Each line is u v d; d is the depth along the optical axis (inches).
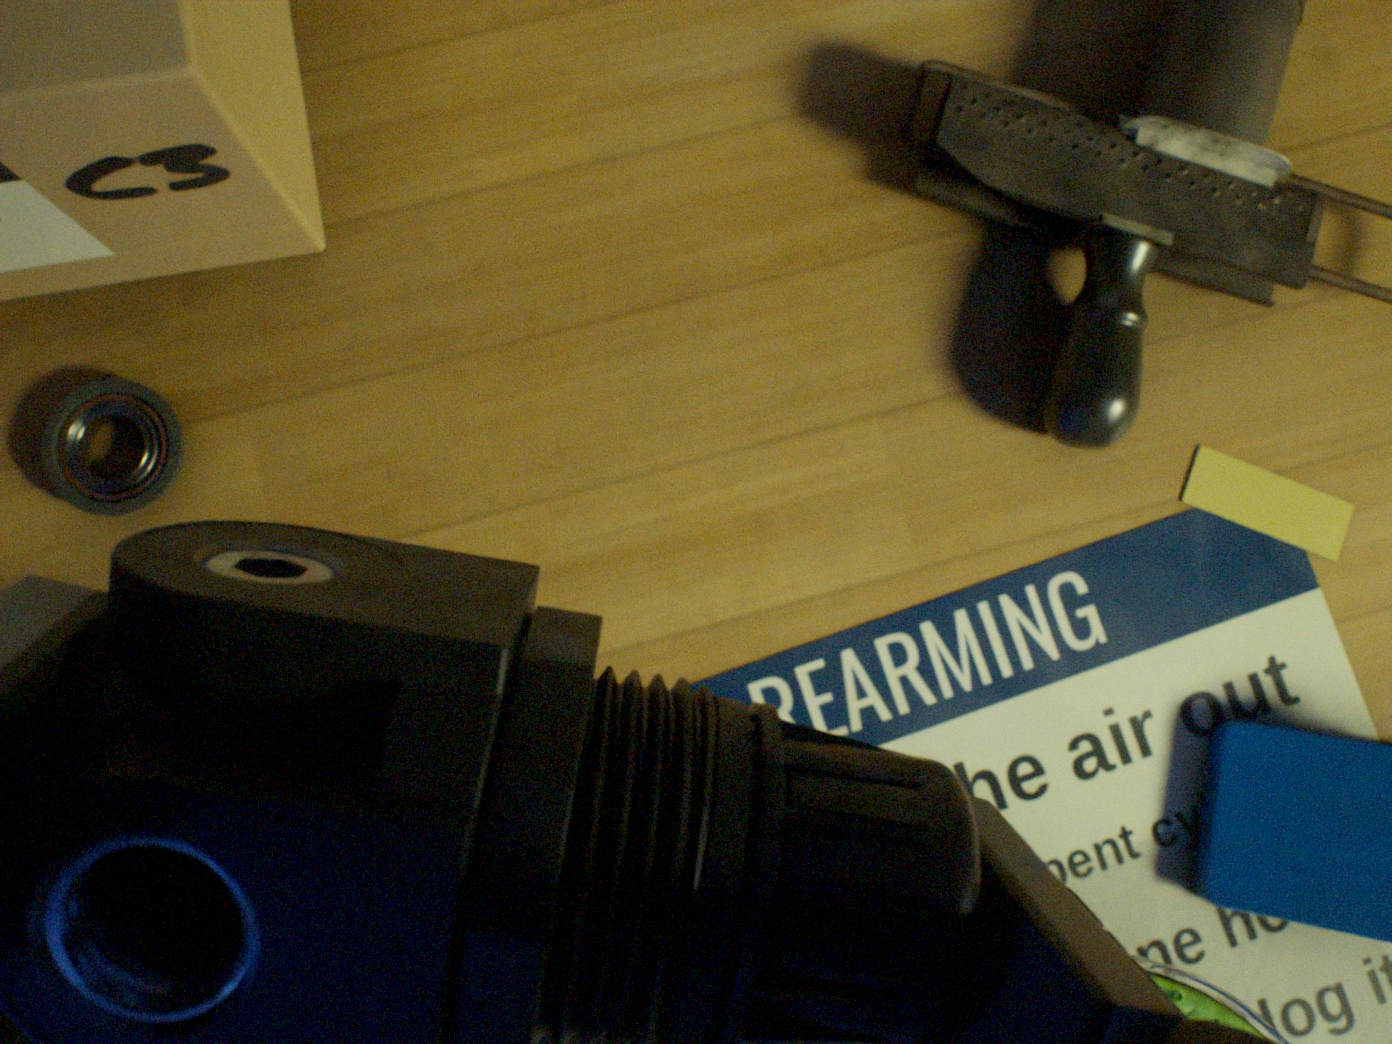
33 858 2.99
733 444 12.46
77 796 2.94
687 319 12.57
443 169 12.61
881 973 3.48
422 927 3.05
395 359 12.38
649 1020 3.38
